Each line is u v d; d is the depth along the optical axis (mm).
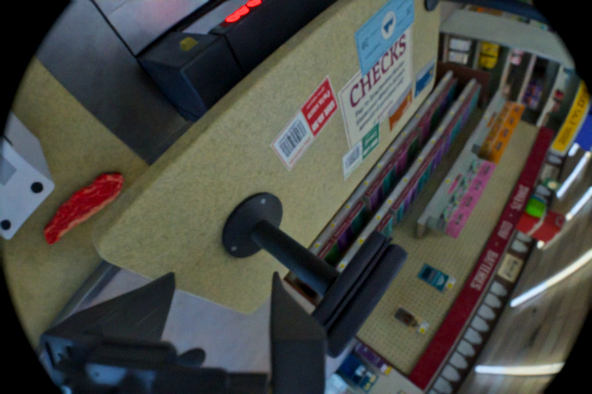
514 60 2634
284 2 309
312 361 97
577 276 4561
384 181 1656
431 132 1939
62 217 334
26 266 323
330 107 334
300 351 96
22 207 190
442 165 1814
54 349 87
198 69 274
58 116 290
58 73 269
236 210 288
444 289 1389
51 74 263
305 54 265
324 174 398
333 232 1539
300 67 268
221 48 282
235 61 302
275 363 96
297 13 331
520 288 8342
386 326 1415
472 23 2799
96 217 382
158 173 213
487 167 1515
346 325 162
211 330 2279
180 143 226
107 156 358
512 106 1672
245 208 292
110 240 201
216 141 235
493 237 1462
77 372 78
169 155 221
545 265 7065
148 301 139
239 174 273
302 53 261
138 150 389
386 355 1341
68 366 80
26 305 337
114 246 205
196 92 286
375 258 176
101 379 76
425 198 1729
